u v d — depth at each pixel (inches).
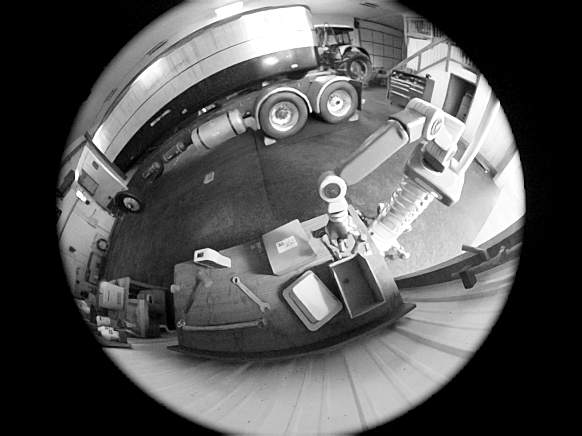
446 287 13.19
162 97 54.63
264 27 40.39
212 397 4.81
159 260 75.83
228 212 83.90
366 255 23.11
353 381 5.95
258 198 84.26
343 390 5.47
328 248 25.89
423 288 20.47
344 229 14.50
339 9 95.58
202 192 104.44
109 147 51.62
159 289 48.82
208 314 22.51
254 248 29.43
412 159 18.98
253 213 78.64
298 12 32.52
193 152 173.07
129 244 100.54
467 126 55.52
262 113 93.58
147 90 43.69
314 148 100.66
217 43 41.65
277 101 88.70
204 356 14.15
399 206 34.60
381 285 19.55
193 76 54.37
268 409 4.04
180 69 45.81
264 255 28.04
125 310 23.38
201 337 19.37
